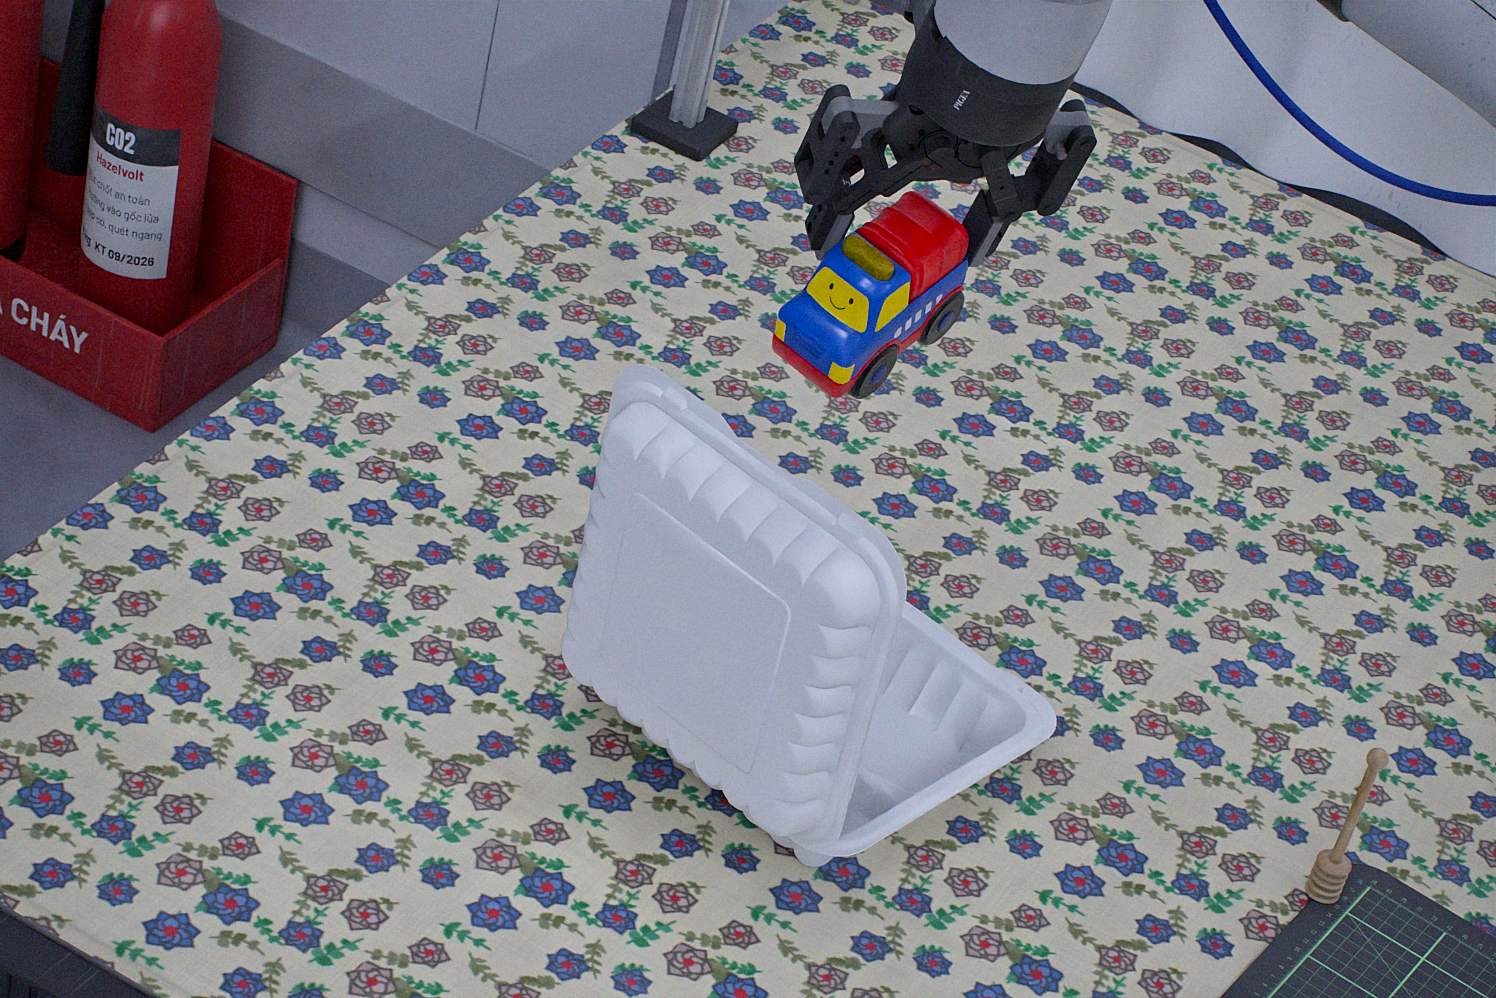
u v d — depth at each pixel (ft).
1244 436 7.411
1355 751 6.575
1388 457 7.461
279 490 6.551
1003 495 7.038
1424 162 8.251
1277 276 8.007
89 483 10.244
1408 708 6.724
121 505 6.414
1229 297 7.882
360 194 10.600
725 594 5.589
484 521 6.604
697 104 7.895
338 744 5.991
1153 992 5.899
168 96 10.094
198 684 6.044
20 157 10.723
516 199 7.592
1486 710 6.772
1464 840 6.420
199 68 10.091
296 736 5.985
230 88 10.659
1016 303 7.667
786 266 7.595
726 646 5.635
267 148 10.701
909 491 6.981
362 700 6.100
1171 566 6.954
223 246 10.895
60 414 10.493
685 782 6.098
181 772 5.849
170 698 5.999
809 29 8.535
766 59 8.361
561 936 5.713
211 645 6.138
